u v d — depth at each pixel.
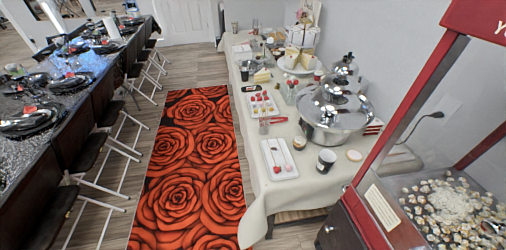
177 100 2.654
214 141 2.064
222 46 2.492
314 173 0.864
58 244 1.387
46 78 1.636
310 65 1.355
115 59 1.938
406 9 0.889
